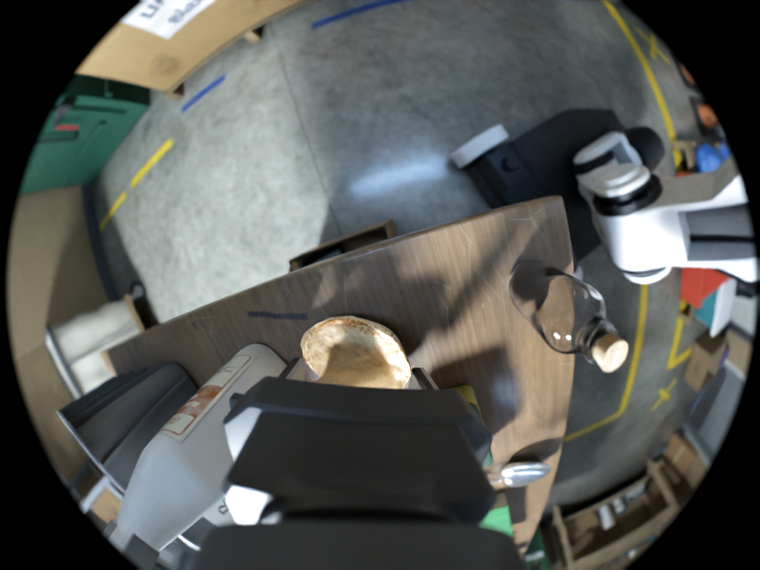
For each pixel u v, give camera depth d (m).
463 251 0.169
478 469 0.065
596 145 0.469
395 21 0.635
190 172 0.918
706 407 0.815
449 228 0.165
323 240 0.957
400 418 0.091
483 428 0.095
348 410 0.092
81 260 0.949
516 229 0.159
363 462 0.068
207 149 0.878
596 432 1.142
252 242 0.993
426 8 0.595
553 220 0.153
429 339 0.192
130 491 0.060
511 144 0.597
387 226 0.702
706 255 0.157
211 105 0.807
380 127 0.802
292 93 0.779
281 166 0.881
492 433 0.219
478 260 0.169
